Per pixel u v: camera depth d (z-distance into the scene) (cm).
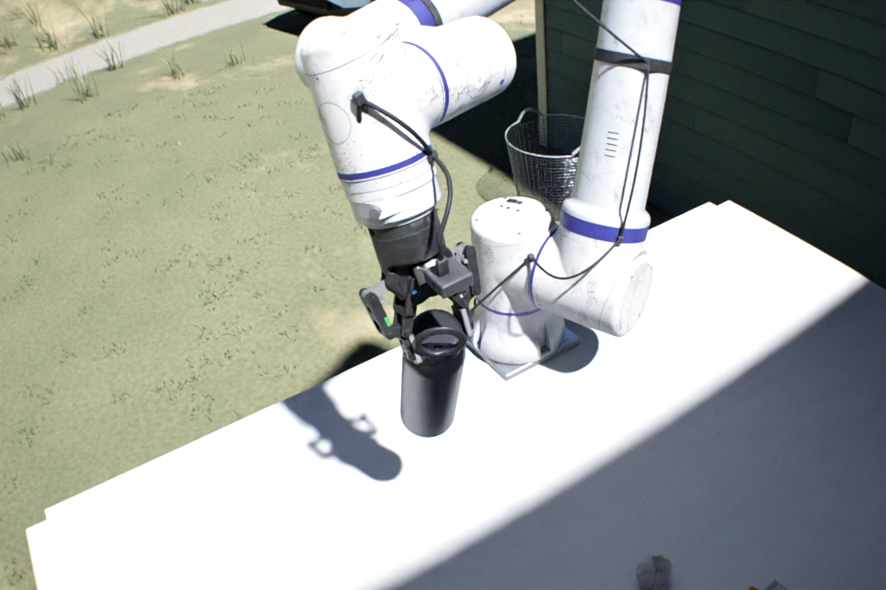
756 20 258.9
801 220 282.0
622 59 110.4
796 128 265.1
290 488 125.7
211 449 134.3
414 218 72.3
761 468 119.7
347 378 148.2
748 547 107.3
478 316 146.1
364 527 118.1
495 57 76.7
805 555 104.2
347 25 80.7
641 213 122.0
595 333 152.6
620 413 133.9
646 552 109.3
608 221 119.0
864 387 131.7
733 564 105.2
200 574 111.5
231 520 120.5
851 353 139.8
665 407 133.9
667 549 109.2
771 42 257.0
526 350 142.7
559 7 358.9
